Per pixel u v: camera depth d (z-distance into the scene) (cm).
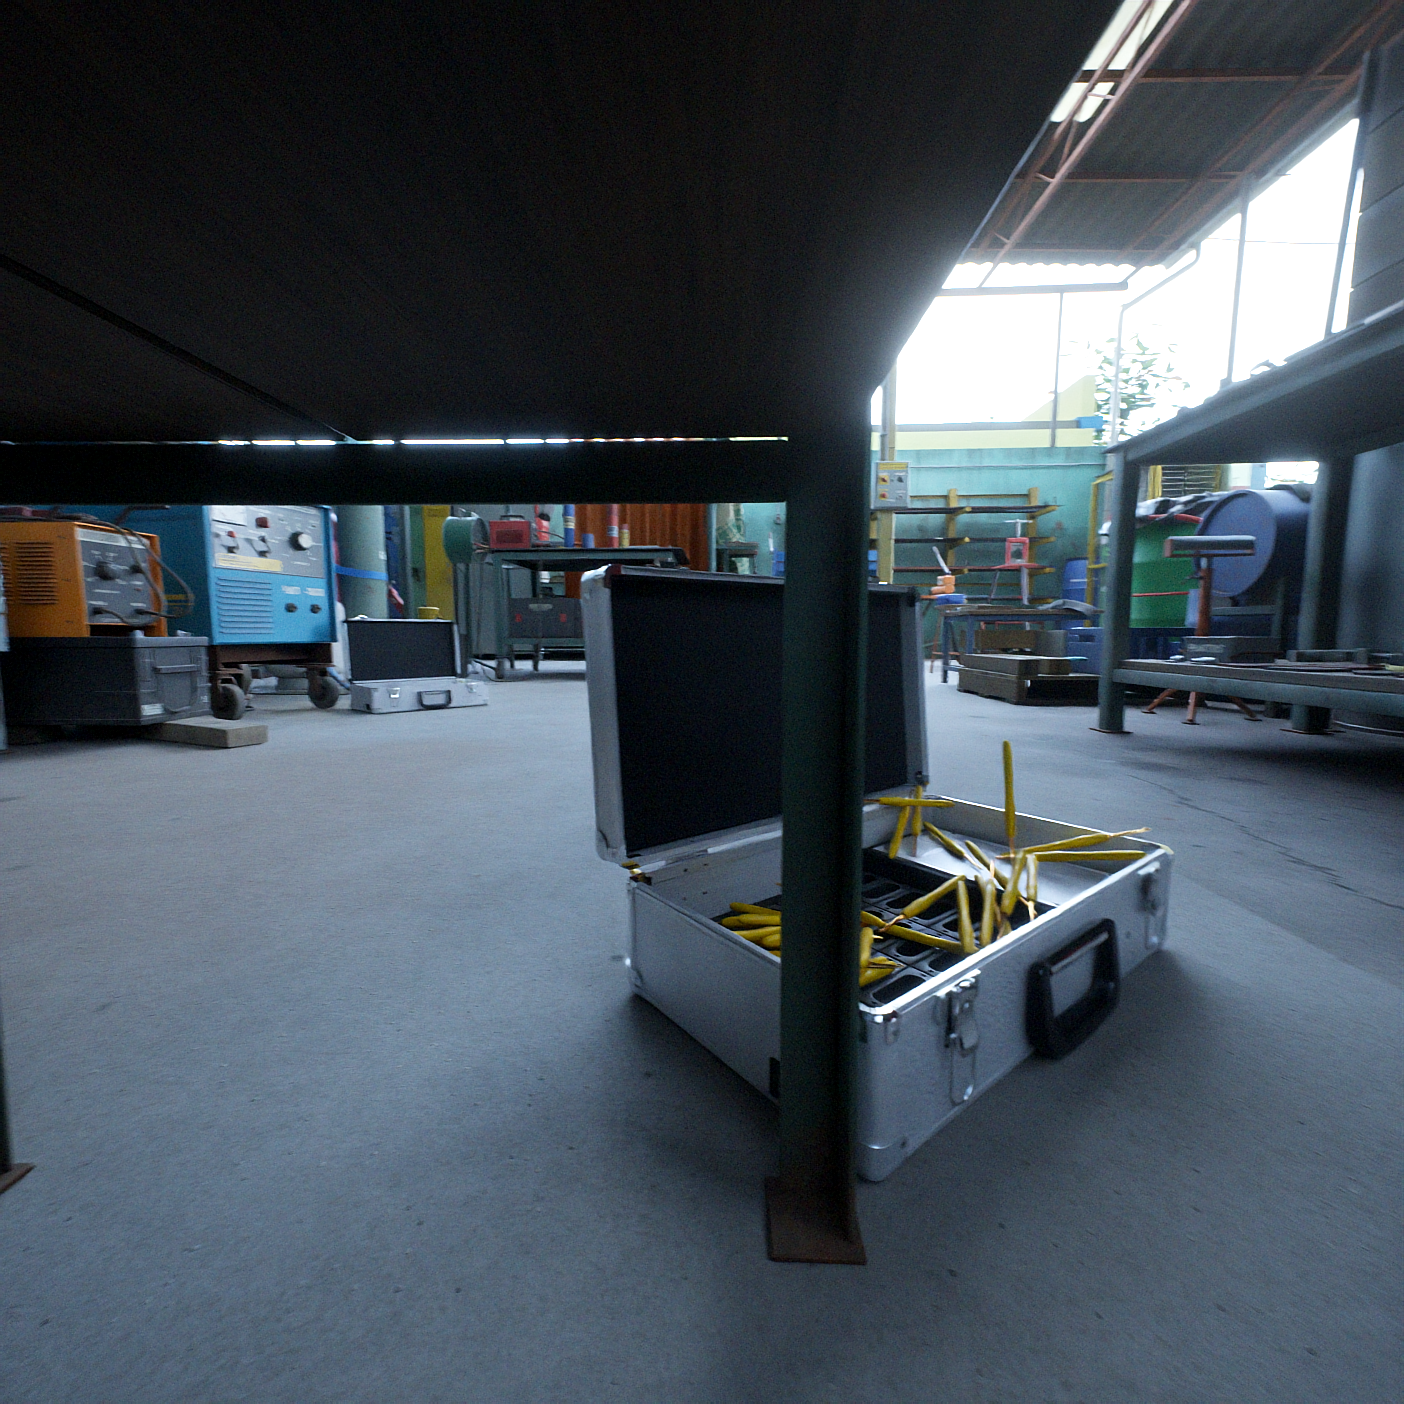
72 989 56.7
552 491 32.6
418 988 56.1
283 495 33.1
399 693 248.9
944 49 10.8
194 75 11.4
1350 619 193.8
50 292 18.6
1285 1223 34.4
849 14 10.2
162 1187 36.5
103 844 95.0
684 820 62.0
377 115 12.2
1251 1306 30.2
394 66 11.1
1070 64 11.1
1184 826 102.8
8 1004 54.6
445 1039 49.1
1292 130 498.1
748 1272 31.4
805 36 10.6
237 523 225.1
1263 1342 28.8
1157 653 298.2
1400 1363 28.2
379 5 10.1
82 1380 27.5
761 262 16.8
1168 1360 28.0
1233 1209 35.1
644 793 59.3
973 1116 41.4
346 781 134.1
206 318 20.0
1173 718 230.4
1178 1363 27.9
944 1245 32.8
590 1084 44.2
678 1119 41.0
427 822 104.9
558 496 32.6
